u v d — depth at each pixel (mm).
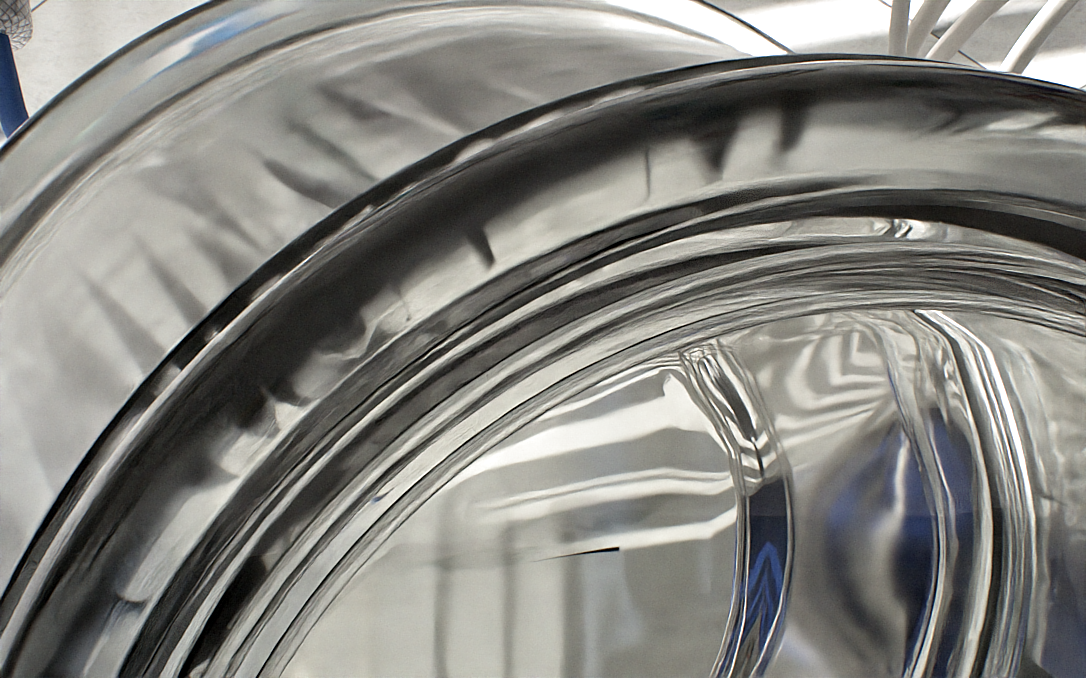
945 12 2006
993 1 1521
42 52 2006
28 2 391
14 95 383
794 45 2031
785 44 2030
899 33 1313
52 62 2015
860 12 2003
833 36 2024
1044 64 2060
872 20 2011
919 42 1420
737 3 1989
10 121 382
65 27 1984
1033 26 1462
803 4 1993
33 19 1975
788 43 2029
